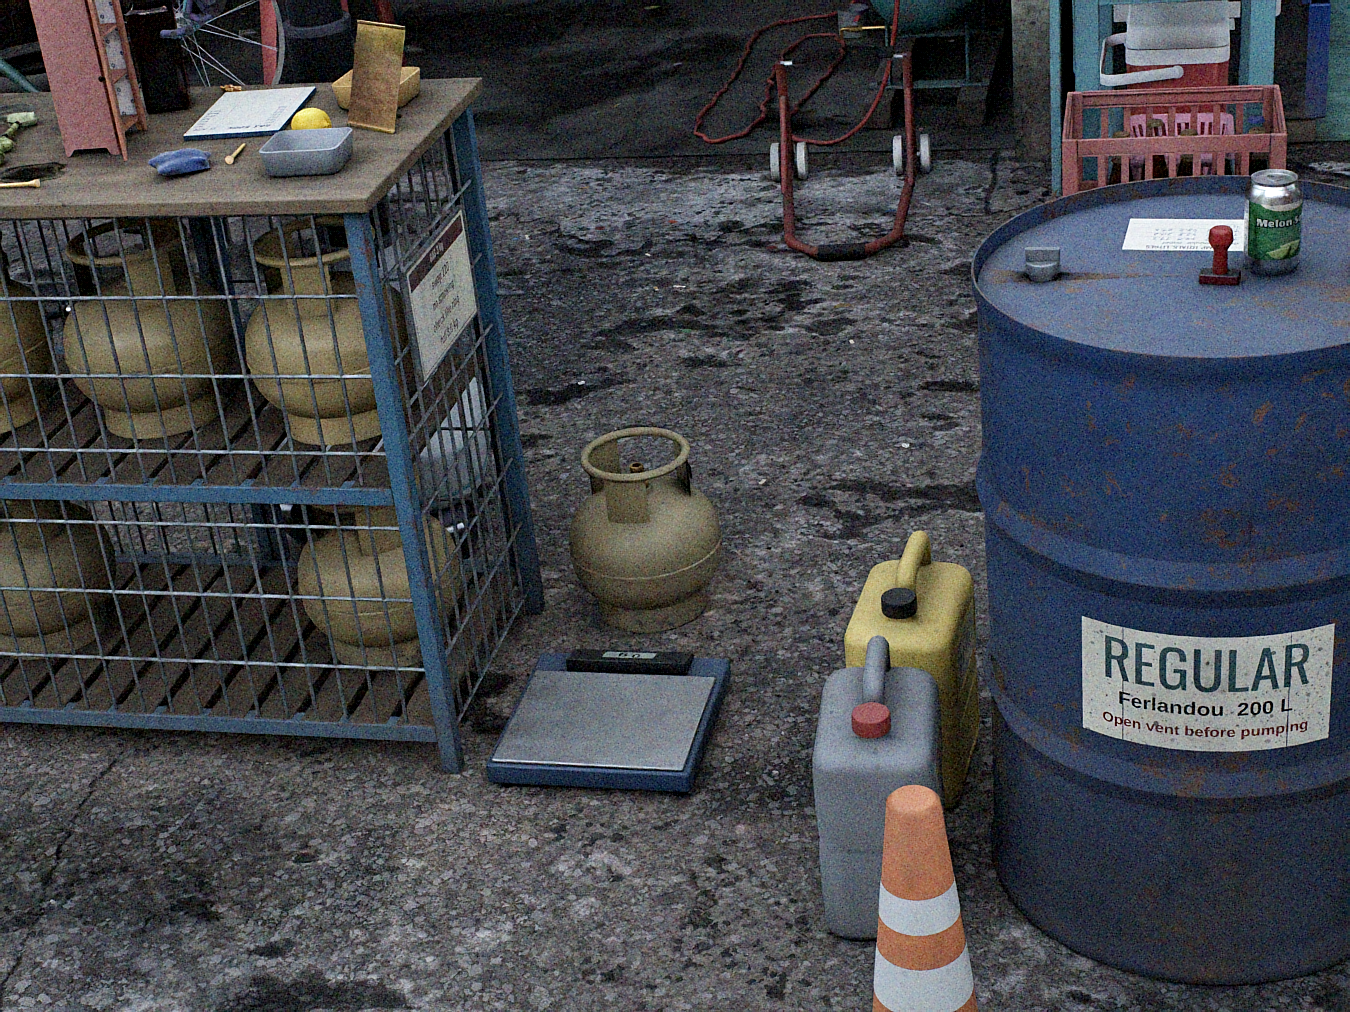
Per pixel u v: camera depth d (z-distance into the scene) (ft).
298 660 11.286
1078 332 7.909
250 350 10.317
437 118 10.105
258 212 9.322
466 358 10.789
